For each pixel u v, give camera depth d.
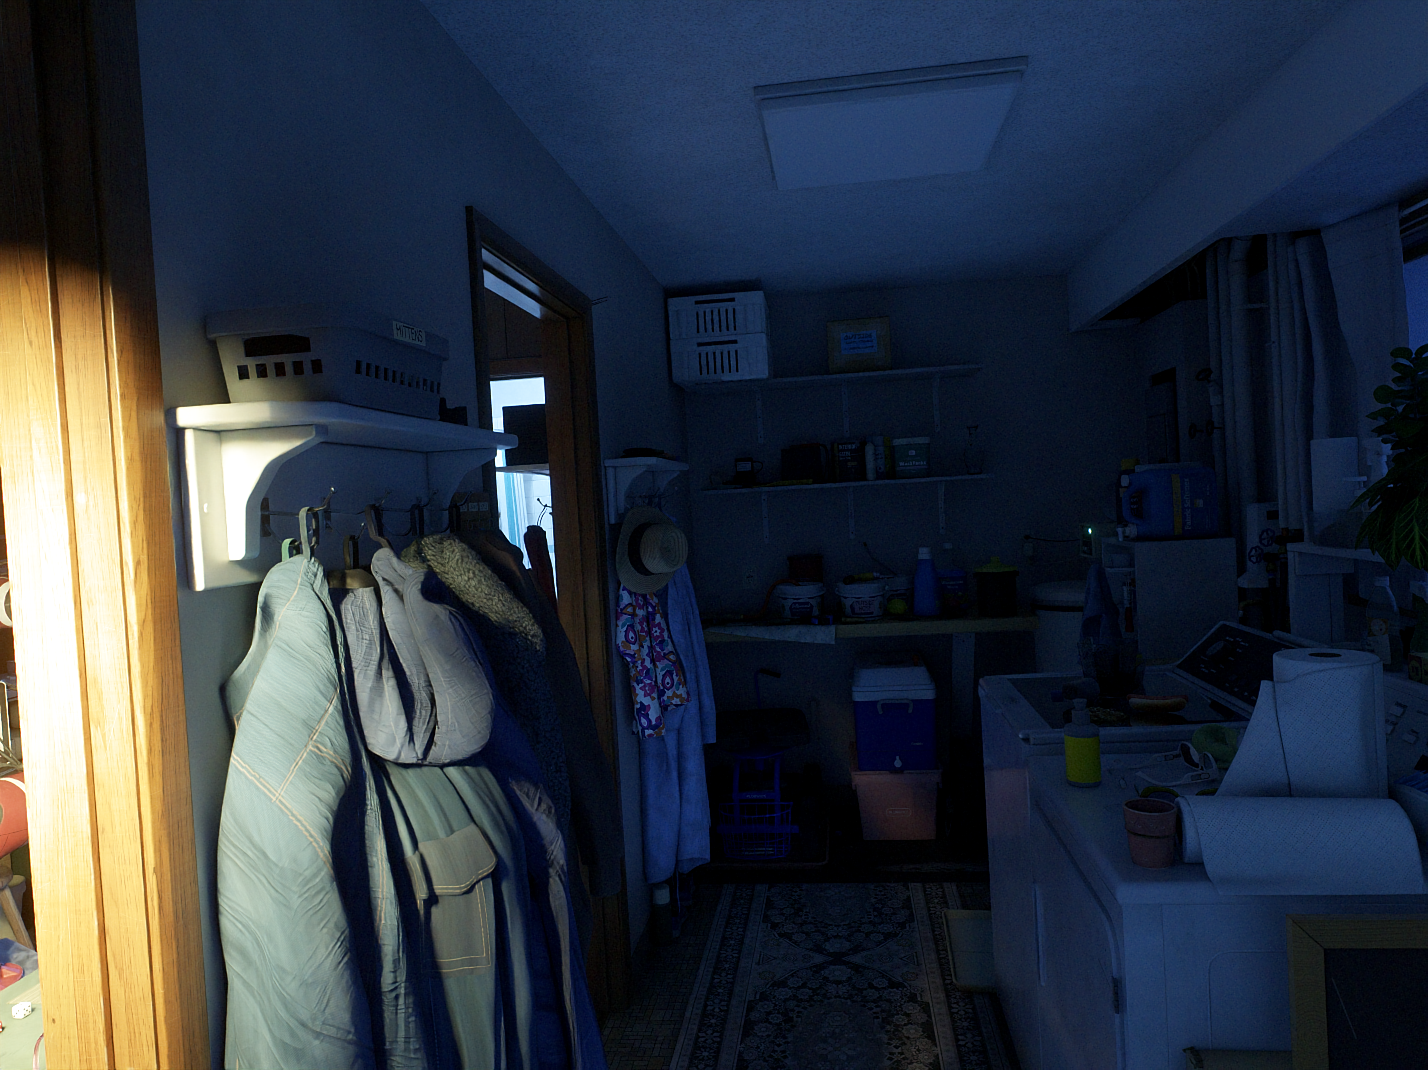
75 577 0.957
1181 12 1.978
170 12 1.077
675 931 3.299
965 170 2.719
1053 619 4.083
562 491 2.820
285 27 1.310
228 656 1.116
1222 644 2.471
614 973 2.846
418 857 1.116
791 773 4.298
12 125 0.944
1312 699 1.446
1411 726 1.674
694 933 3.330
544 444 3.038
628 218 3.172
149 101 1.035
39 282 0.945
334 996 0.989
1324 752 1.434
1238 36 2.102
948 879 3.648
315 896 0.995
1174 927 1.355
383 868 1.078
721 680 4.663
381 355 1.147
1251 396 3.348
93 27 0.948
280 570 1.126
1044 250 3.937
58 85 0.948
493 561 1.537
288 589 1.119
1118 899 1.369
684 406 4.615
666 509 3.986
